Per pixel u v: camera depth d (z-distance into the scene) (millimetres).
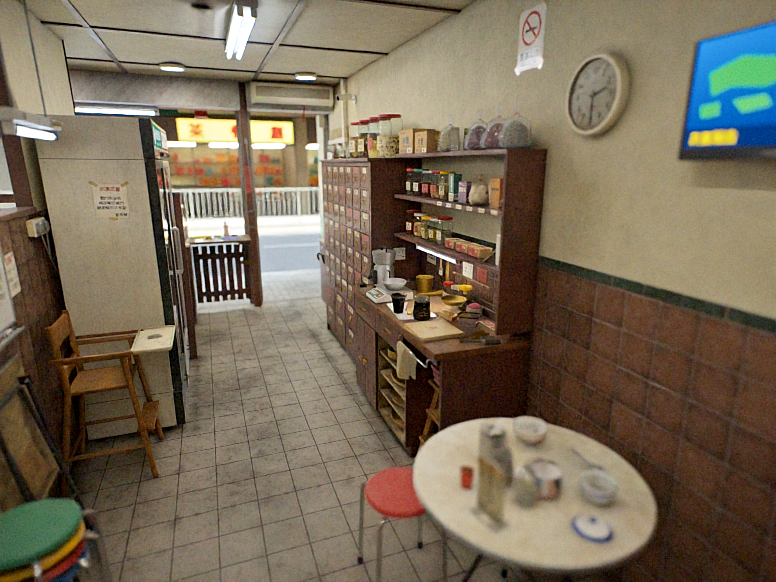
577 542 1336
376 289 3290
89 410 3056
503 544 1326
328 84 5546
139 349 2661
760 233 1435
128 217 2876
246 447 3080
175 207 4116
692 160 1476
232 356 4526
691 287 1650
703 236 1596
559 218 2228
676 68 1636
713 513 1657
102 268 2893
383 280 3282
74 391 2603
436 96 3257
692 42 1579
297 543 2308
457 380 2396
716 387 1602
